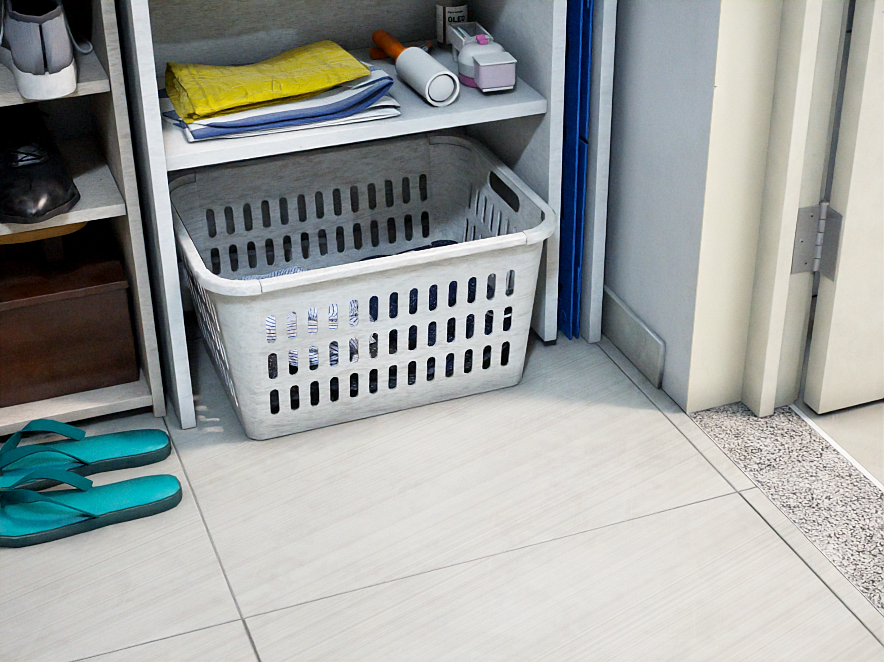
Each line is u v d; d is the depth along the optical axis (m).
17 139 1.702
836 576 1.557
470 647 1.466
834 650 1.456
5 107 1.723
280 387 1.758
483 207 1.989
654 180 1.802
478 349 1.842
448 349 1.823
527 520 1.651
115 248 1.907
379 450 1.776
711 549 1.600
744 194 1.709
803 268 1.753
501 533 1.630
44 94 1.566
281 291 1.676
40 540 1.615
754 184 1.707
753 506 1.669
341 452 1.773
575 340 2.005
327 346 1.748
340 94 1.773
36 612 1.517
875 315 1.776
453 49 1.918
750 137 1.673
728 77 1.622
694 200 1.715
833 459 1.749
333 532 1.635
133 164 1.672
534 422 1.827
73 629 1.494
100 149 1.845
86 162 1.808
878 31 1.574
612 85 1.814
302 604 1.526
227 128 1.699
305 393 1.778
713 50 1.608
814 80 1.628
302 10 1.934
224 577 1.567
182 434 1.811
